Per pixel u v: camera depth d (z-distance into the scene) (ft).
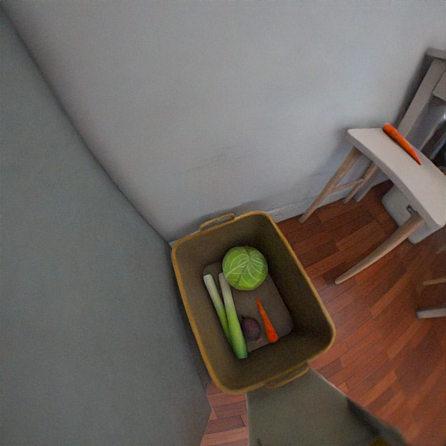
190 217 1.572
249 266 1.488
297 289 1.275
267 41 0.527
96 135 0.649
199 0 0.306
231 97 0.771
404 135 1.124
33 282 0.233
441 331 0.853
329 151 1.396
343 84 0.794
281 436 0.289
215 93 0.727
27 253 0.240
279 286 1.645
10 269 0.173
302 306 1.252
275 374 0.766
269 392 0.714
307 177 1.654
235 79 0.686
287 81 0.748
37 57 0.209
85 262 0.504
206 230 1.427
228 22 0.419
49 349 0.186
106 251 0.680
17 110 0.201
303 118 1.008
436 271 1.374
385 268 1.656
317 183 1.828
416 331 1.015
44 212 0.341
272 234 1.487
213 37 0.471
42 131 0.328
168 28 0.380
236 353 1.169
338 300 1.559
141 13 0.286
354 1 0.294
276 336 1.357
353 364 1.060
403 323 1.150
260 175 1.401
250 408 0.578
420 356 0.801
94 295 0.483
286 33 0.492
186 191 1.272
